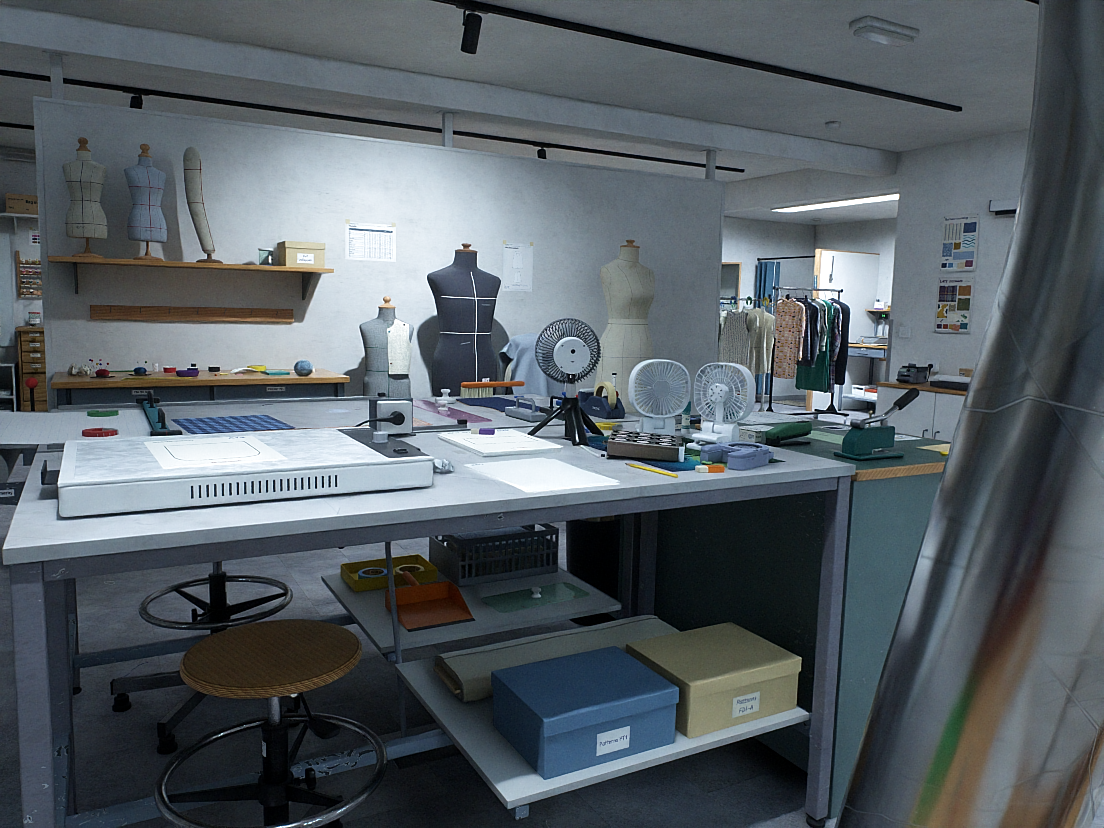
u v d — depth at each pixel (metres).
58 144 3.983
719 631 2.229
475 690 2.053
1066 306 0.054
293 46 4.301
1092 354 0.053
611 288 5.093
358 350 4.801
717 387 2.113
